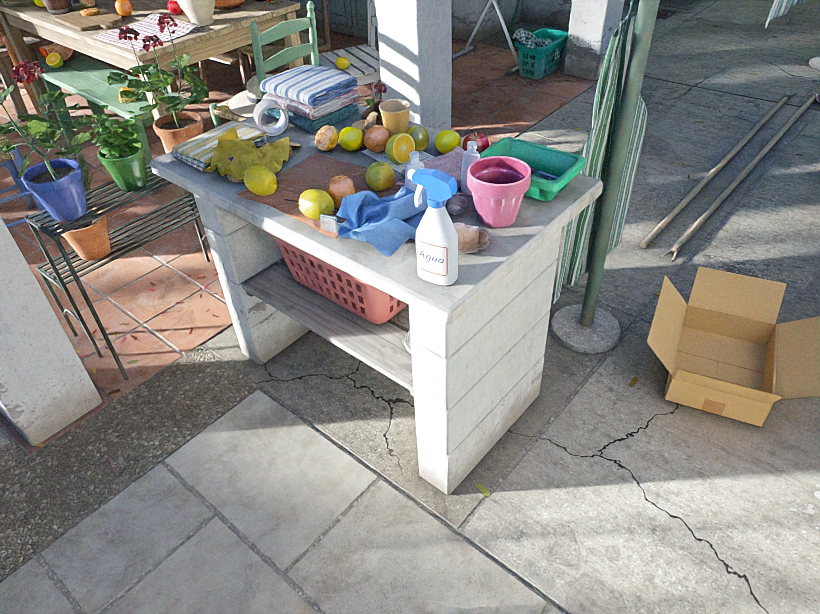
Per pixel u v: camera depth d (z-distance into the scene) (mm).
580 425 2002
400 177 1662
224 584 1666
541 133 3609
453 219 1492
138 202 3236
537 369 1982
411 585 1637
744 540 1689
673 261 2607
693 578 1618
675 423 1990
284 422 2073
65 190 1850
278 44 3666
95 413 2152
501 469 1891
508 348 1727
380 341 1787
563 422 2014
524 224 1460
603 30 3960
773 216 2840
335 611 1597
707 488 1811
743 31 4682
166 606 1632
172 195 3275
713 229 2793
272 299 1959
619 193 2104
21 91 4506
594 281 2162
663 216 2889
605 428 1988
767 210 2879
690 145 3395
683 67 4233
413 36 2682
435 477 1818
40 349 1933
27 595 1678
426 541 1727
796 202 2916
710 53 4394
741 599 1575
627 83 1727
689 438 1945
